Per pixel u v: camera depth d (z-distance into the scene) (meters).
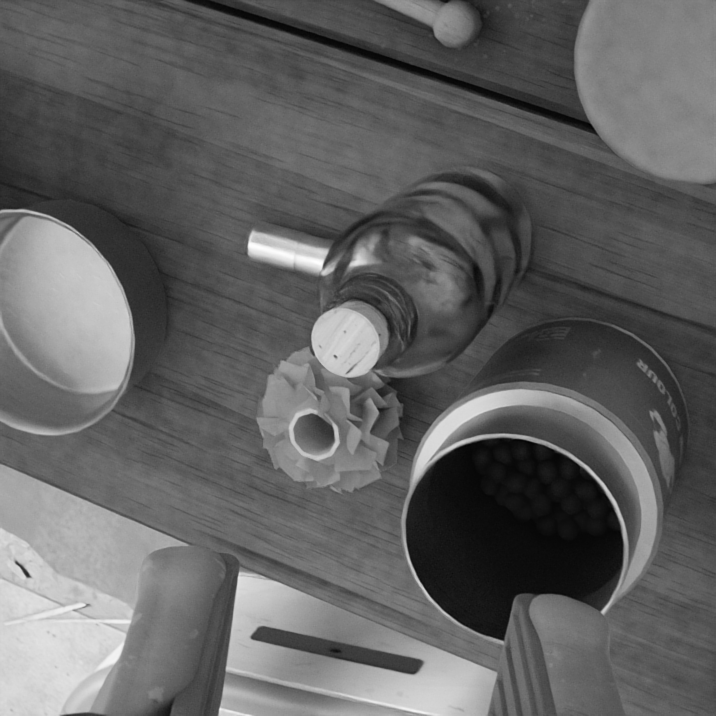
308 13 0.393
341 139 0.401
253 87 0.405
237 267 0.423
